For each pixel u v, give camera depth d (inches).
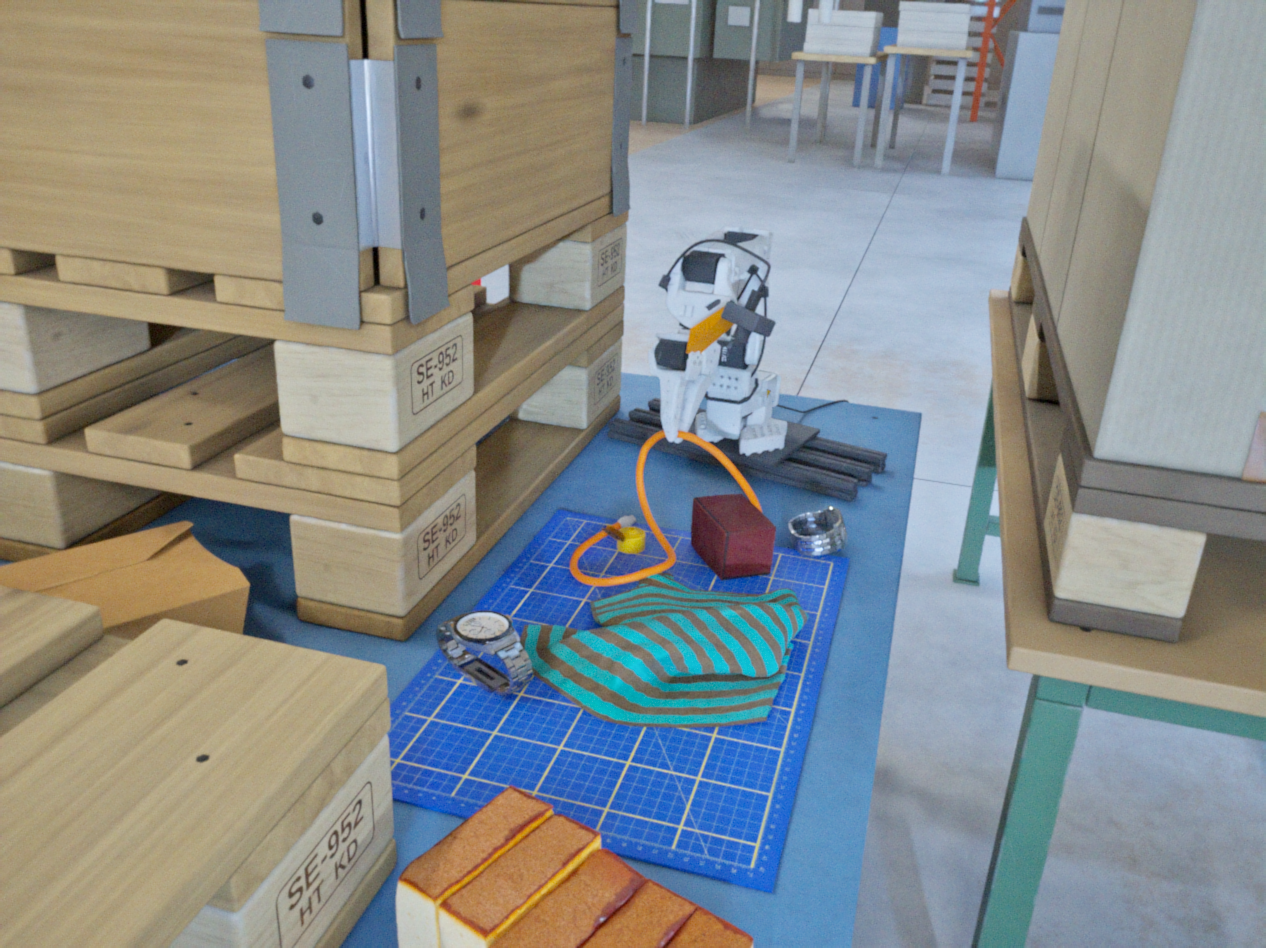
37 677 23.50
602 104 45.23
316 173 29.09
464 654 33.42
